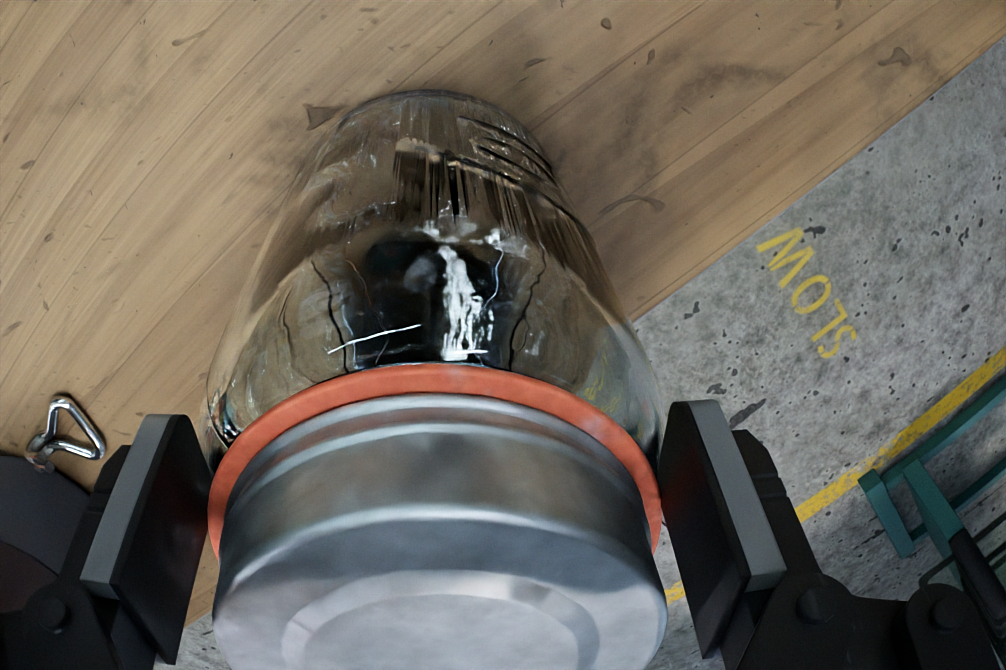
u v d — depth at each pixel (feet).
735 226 0.868
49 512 0.873
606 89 0.759
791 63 0.759
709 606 0.299
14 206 0.723
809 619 0.235
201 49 0.674
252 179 0.763
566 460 0.323
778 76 0.767
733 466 0.316
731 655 0.279
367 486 0.280
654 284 0.899
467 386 0.330
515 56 0.729
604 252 0.867
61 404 0.864
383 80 0.725
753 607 0.264
